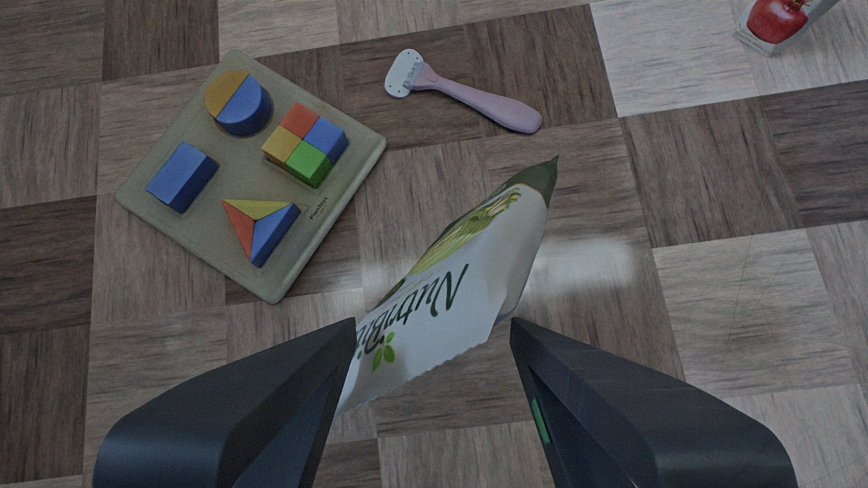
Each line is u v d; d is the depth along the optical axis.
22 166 0.428
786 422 0.328
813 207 0.361
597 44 0.409
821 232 0.356
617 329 0.351
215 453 0.068
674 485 0.064
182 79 0.436
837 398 0.329
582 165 0.384
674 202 0.371
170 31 0.450
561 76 0.405
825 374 0.333
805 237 0.356
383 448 0.345
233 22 0.446
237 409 0.077
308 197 0.387
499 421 0.343
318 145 0.370
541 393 0.118
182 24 0.451
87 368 0.378
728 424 0.070
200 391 0.084
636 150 0.383
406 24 0.430
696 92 0.391
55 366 0.381
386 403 0.353
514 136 0.395
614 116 0.392
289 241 0.380
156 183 0.364
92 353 0.381
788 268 0.352
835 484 0.317
